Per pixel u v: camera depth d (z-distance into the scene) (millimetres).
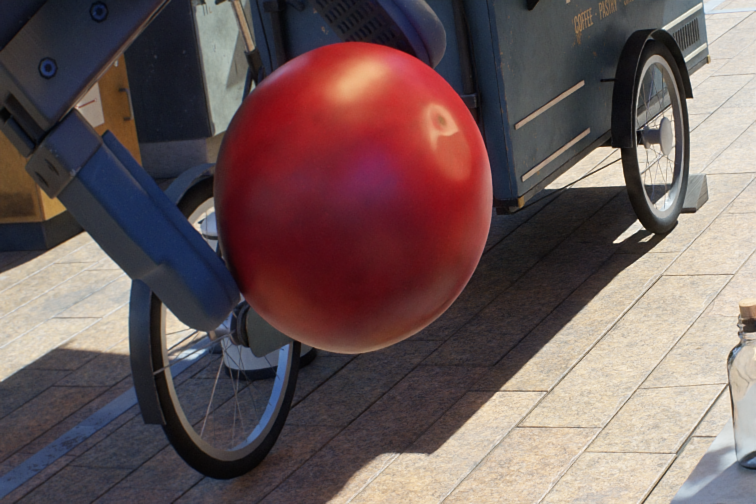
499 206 4451
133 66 6898
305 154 414
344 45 437
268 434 3963
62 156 409
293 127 417
